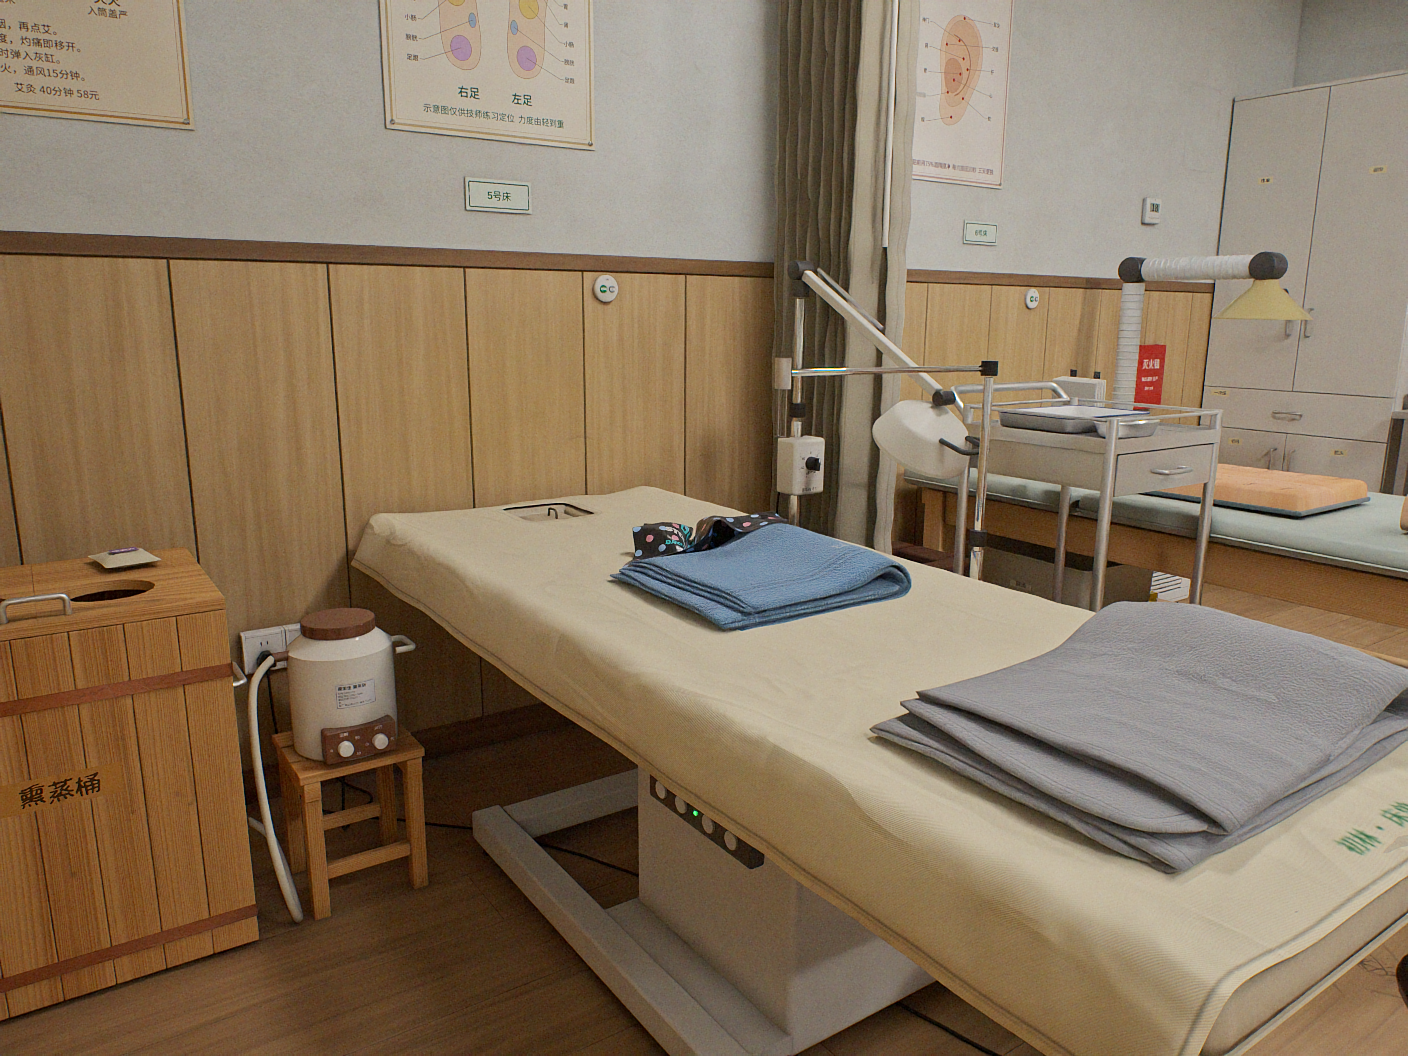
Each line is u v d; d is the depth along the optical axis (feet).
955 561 7.818
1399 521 7.367
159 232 6.237
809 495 8.782
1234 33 12.381
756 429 9.193
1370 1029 4.950
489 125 7.285
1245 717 3.297
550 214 7.692
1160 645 3.746
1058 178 10.975
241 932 5.494
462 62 7.093
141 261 6.198
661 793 3.955
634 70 7.874
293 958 5.455
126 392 6.280
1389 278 11.394
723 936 4.946
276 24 6.396
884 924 2.902
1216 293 13.058
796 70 8.268
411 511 7.475
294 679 5.735
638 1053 4.776
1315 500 7.515
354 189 6.849
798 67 8.272
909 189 7.853
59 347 6.035
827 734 3.488
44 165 5.841
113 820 5.021
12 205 5.789
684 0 8.011
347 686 5.702
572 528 6.759
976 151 10.162
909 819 2.883
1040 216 10.918
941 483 9.710
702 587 4.912
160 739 5.080
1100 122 11.213
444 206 7.220
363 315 7.022
